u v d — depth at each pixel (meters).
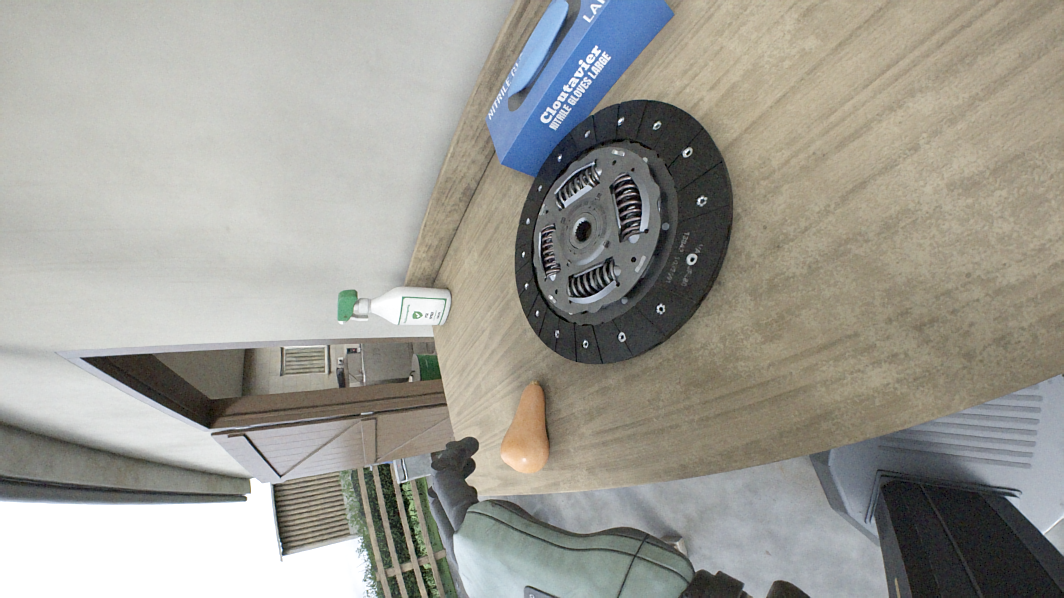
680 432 0.220
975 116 0.050
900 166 0.087
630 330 0.239
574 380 0.323
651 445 0.244
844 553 0.567
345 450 2.012
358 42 0.242
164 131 0.208
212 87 0.203
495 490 0.513
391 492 4.747
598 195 0.249
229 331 0.629
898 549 0.238
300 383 3.929
